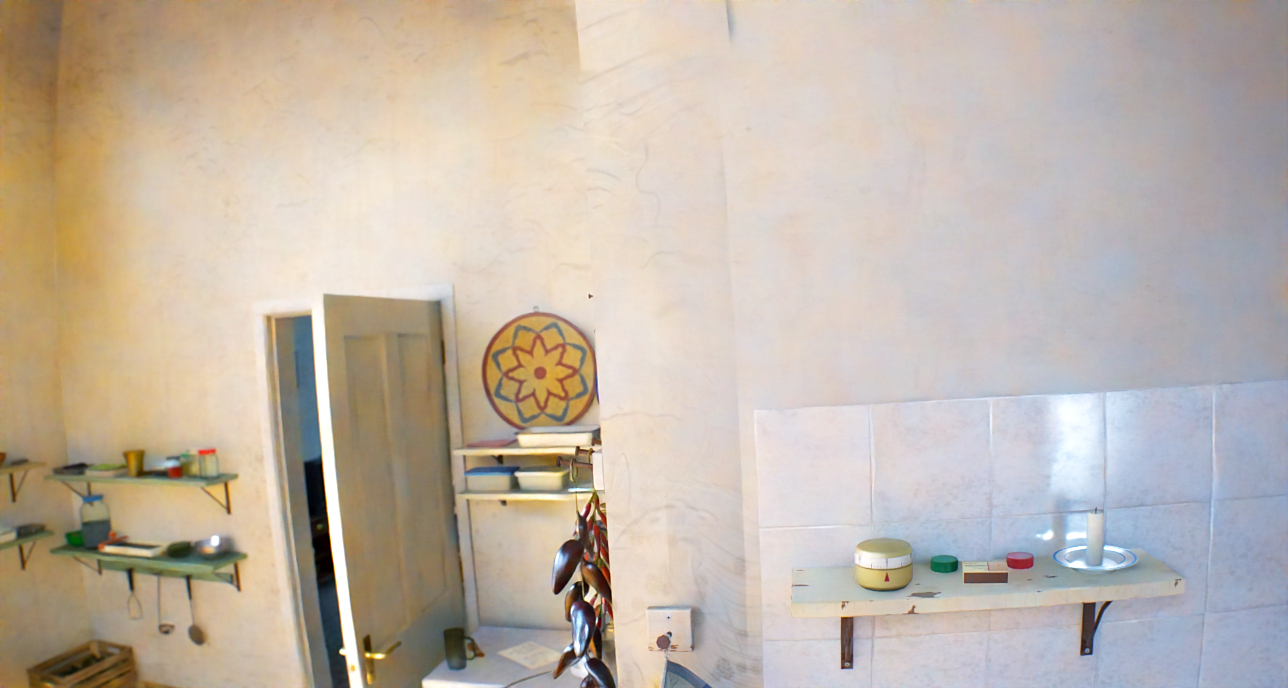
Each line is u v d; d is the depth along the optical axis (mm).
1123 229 882
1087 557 836
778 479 974
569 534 2918
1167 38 857
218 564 3027
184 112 3222
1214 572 862
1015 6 897
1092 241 891
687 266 994
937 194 929
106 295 3351
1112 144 880
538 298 2908
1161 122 865
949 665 937
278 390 3204
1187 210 863
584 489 2695
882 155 940
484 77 2922
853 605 833
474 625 2997
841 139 950
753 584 992
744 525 991
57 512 3351
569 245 2877
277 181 3124
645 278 1005
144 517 3349
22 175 3212
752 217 976
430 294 2981
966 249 924
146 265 3290
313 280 3100
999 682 924
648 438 1012
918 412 937
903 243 940
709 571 1002
